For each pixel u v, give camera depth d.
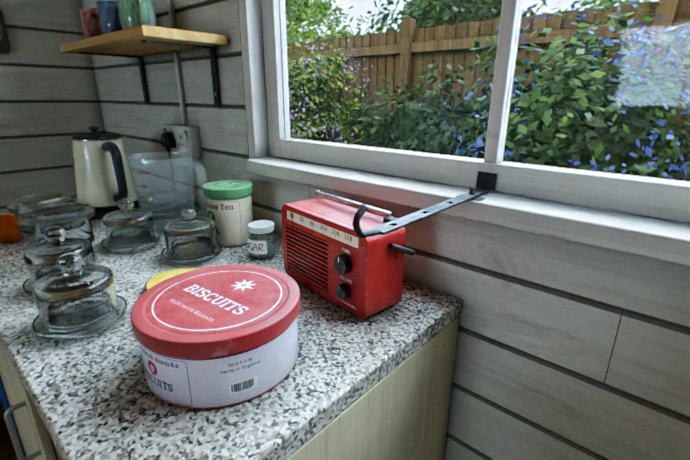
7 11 1.326
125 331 0.581
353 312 0.621
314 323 0.606
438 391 0.692
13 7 1.335
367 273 0.577
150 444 0.394
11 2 1.329
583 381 0.584
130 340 0.560
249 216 0.916
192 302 0.484
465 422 0.745
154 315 0.454
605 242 0.497
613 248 0.493
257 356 0.440
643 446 0.551
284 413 0.434
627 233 0.480
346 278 0.617
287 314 0.460
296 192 0.913
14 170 1.429
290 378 0.488
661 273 0.491
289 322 0.467
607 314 0.542
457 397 0.744
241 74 0.946
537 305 0.603
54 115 1.481
